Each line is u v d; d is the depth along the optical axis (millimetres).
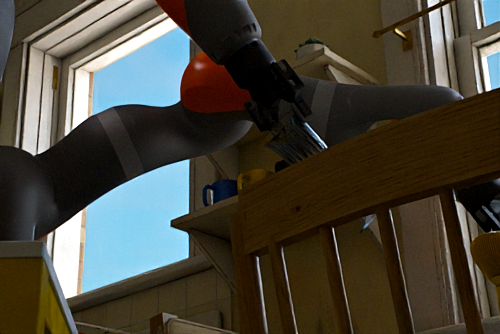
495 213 1508
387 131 864
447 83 2160
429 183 818
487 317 1945
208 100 1623
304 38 2459
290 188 939
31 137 3310
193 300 2436
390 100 1582
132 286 2561
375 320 2037
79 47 3457
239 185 2187
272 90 1471
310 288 2188
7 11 1065
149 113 1652
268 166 2406
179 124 1694
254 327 941
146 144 1628
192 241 2485
